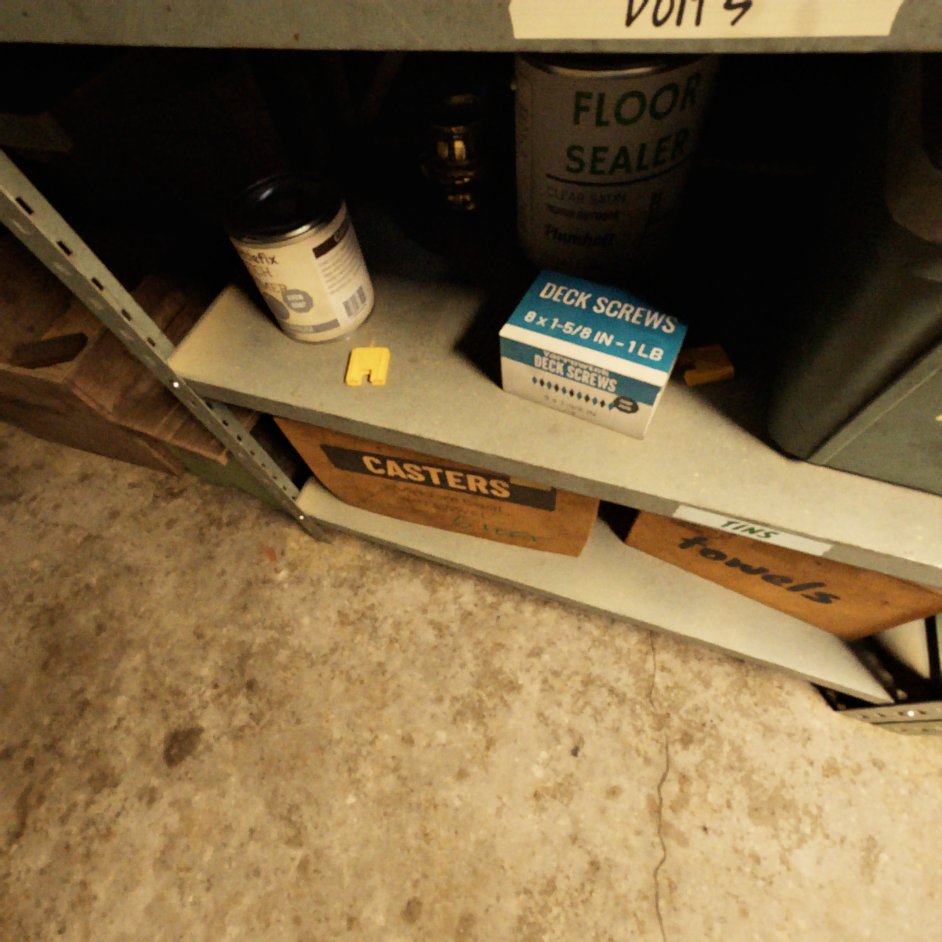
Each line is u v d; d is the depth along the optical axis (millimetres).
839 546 357
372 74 642
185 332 904
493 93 611
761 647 643
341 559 930
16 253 1060
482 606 854
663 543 671
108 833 752
